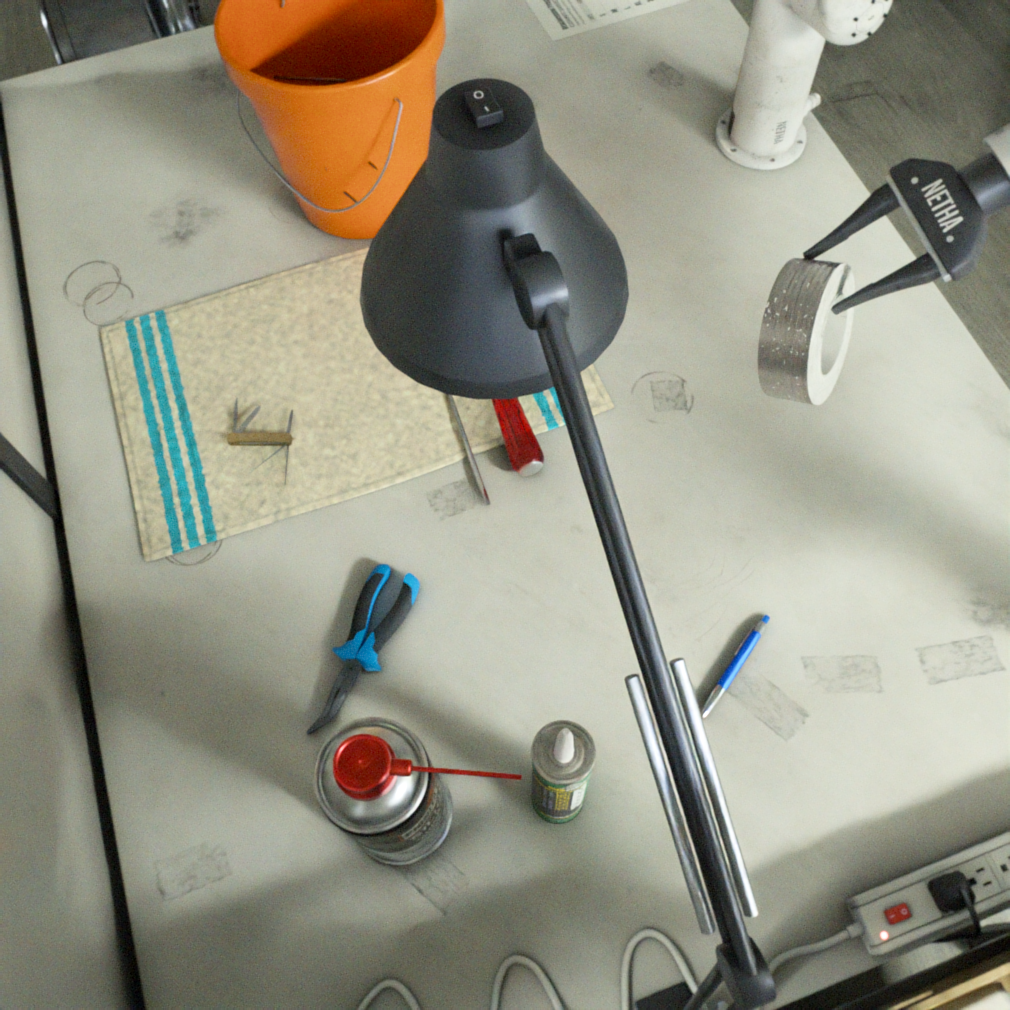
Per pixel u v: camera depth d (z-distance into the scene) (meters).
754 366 1.167
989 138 0.812
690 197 1.293
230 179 1.332
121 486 1.118
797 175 1.306
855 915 0.874
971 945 1.548
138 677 1.013
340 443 1.130
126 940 0.924
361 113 1.058
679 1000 0.856
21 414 1.126
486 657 1.013
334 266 1.251
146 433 1.145
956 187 0.835
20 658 0.900
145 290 1.248
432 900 0.907
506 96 0.446
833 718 0.973
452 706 0.990
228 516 1.092
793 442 1.118
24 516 1.030
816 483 1.094
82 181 1.340
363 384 1.167
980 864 0.874
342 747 0.734
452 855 0.925
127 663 1.021
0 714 0.821
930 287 1.214
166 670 1.016
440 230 0.469
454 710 0.988
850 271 0.911
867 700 0.980
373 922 0.899
